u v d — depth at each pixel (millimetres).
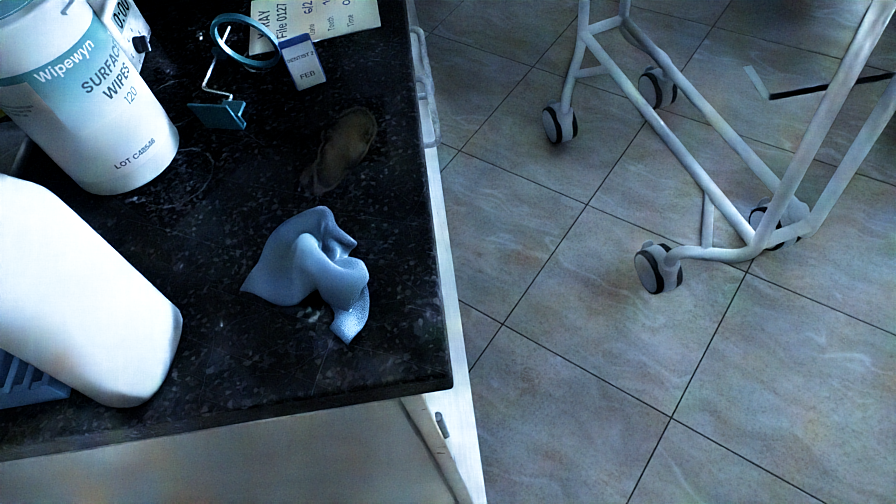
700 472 1136
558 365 1294
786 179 936
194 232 512
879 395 1171
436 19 2061
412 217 489
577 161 1613
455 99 1819
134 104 511
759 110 1627
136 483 523
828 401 1178
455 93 1834
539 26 1962
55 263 334
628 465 1161
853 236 1374
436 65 1922
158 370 423
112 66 485
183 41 678
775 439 1151
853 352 1225
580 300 1376
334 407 432
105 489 527
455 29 2015
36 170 586
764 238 1056
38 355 347
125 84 500
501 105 1777
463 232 1531
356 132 554
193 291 477
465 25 2020
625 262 1416
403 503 701
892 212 1395
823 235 1385
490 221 1539
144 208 537
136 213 534
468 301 1415
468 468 765
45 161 592
